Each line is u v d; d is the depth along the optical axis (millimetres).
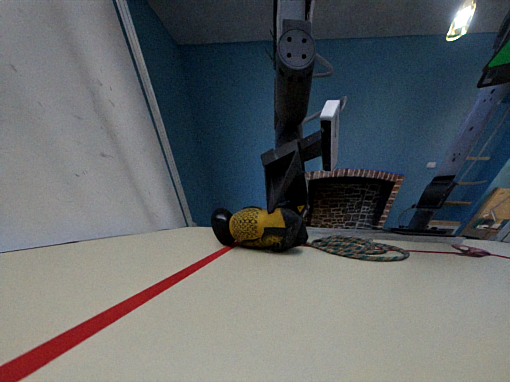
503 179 2453
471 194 2763
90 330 108
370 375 86
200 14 1658
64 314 123
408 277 224
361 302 156
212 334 109
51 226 322
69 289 159
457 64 1865
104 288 163
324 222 3703
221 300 150
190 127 2337
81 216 368
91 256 261
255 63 2008
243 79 2099
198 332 111
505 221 2795
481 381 85
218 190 2950
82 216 370
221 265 243
